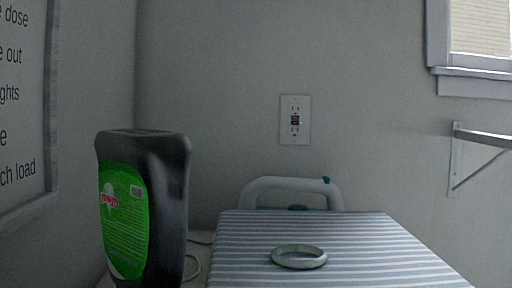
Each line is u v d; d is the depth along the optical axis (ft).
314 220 2.303
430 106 3.283
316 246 1.777
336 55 3.239
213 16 3.201
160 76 3.242
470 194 3.359
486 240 3.404
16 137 1.382
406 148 3.314
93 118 2.311
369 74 3.255
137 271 1.329
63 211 1.893
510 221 3.390
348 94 3.269
